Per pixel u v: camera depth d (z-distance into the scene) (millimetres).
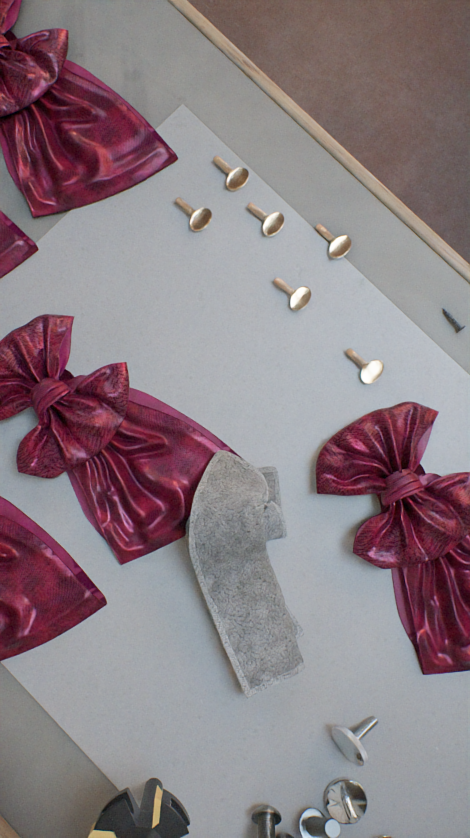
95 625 525
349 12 1547
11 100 555
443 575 515
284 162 568
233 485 509
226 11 1548
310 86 1528
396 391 545
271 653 507
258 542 491
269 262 557
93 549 532
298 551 531
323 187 565
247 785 512
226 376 547
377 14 1546
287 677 505
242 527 484
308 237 559
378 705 518
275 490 532
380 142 1513
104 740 516
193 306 553
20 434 542
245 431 542
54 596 522
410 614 525
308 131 572
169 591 528
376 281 556
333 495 536
